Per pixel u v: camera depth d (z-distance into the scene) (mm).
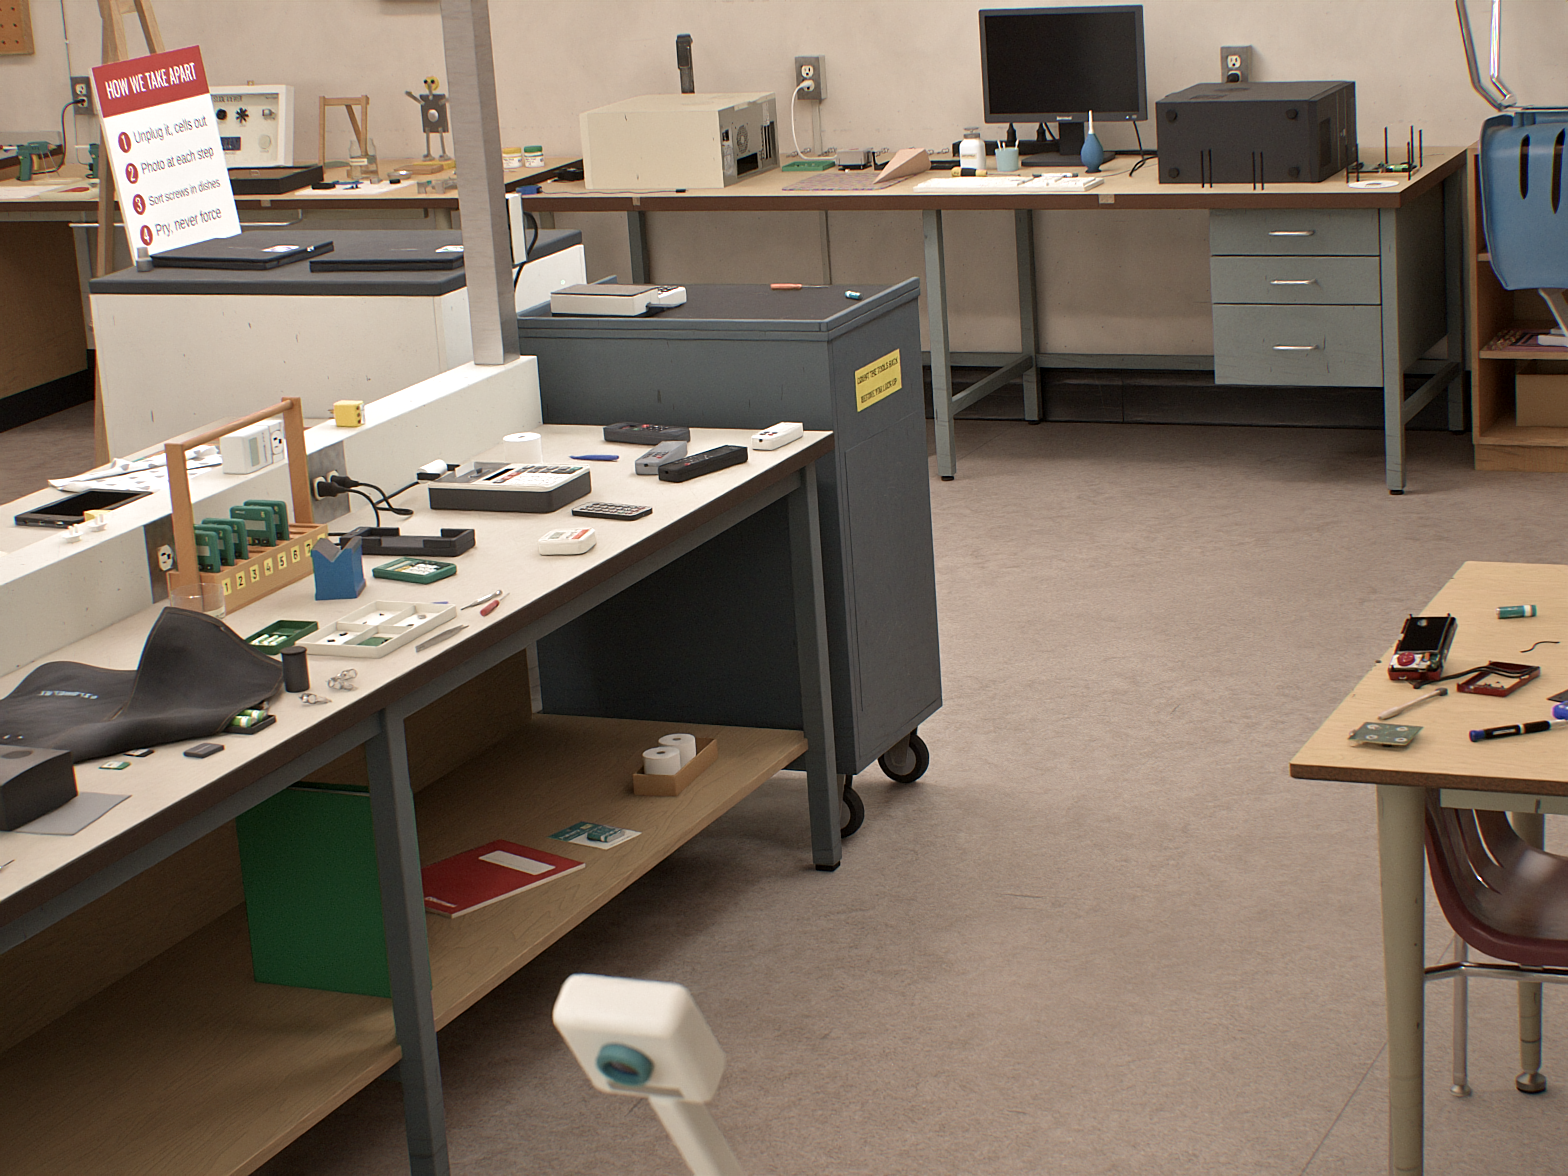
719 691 5813
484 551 4884
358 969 4612
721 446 5353
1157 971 5135
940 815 5924
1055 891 5509
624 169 8669
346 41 9631
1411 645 4053
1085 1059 4825
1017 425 9019
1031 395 8983
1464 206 8424
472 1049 5025
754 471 5270
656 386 5705
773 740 5624
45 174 9907
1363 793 5876
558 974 5302
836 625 5684
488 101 5561
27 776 3772
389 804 4337
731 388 5646
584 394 5767
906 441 5884
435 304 5829
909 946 5313
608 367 5733
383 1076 4470
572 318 5736
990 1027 4967
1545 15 8214
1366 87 8446
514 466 5234
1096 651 6859
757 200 8398
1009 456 8661
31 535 5195
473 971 4676
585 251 9492
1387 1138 4492
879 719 5828
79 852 3671
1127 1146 4528
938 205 8201
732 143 8607
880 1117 4679
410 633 4426
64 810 3819
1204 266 8749
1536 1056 4588
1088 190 8085
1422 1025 3898
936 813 5936
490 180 5579
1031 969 5180
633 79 9286
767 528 5689
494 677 5707
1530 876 4381
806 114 9100
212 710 4095
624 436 5535
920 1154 4550
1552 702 3918
